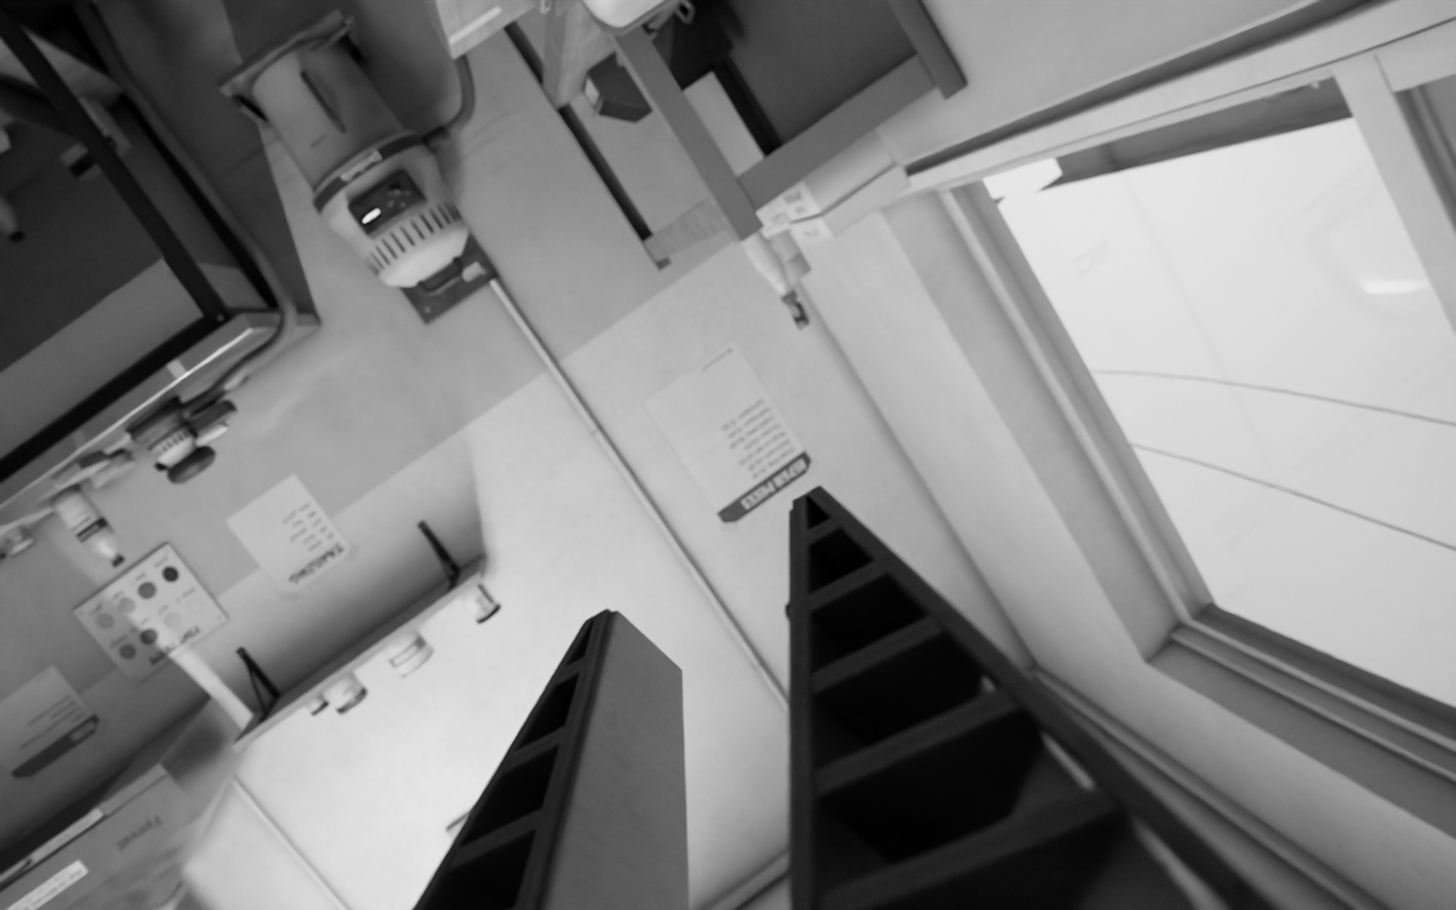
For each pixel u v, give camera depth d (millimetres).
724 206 1249
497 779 115
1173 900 67
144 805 2140
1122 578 2007
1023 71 1155
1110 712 2497
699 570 2692
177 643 2484
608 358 2574
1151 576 2018
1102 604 2056
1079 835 63
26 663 2436
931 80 1274
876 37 1425
